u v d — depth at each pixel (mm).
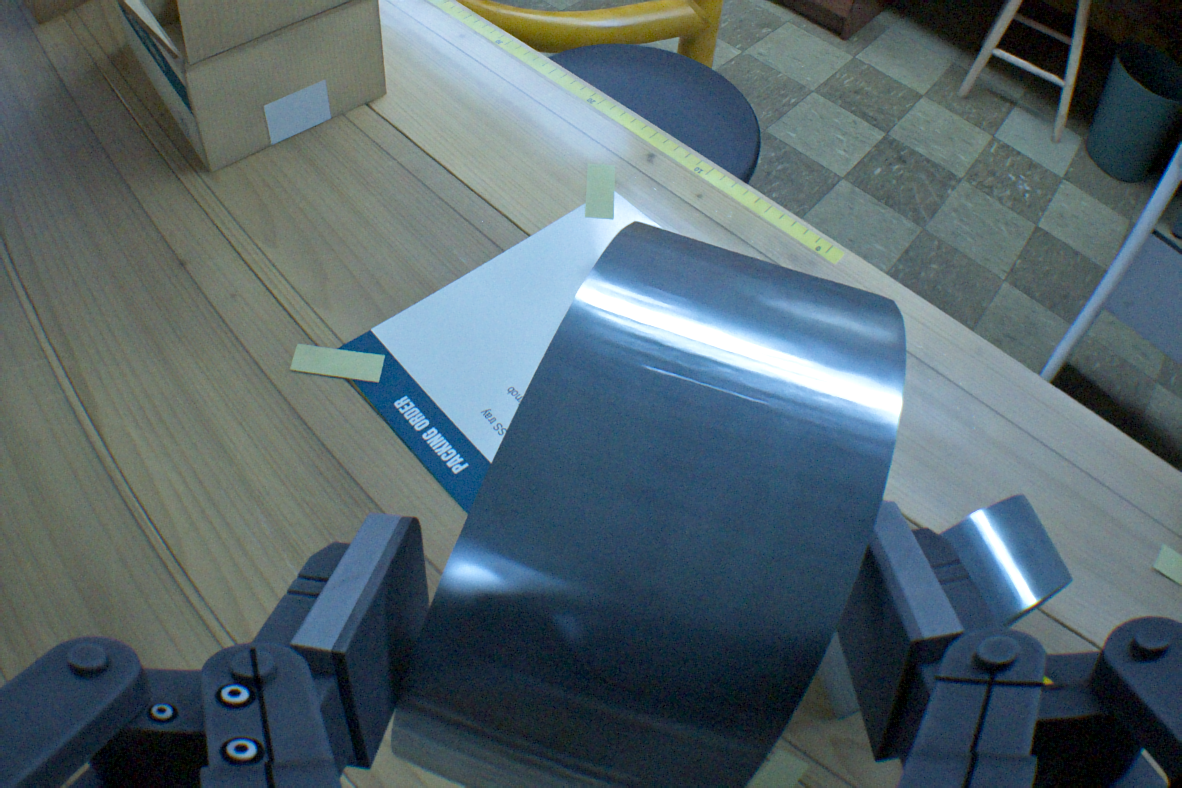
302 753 59
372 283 494
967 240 1702
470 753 91
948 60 2247
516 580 91
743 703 80
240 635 318
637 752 82
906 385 429
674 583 88
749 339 111
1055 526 343
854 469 93
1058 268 1618
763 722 79
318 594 96
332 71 590
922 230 1733
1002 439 393
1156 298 997
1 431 389
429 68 661
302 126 596
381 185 559
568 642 88
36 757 50
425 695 92
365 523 110
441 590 93
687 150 589
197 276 492
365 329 467
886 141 1970
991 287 1591
